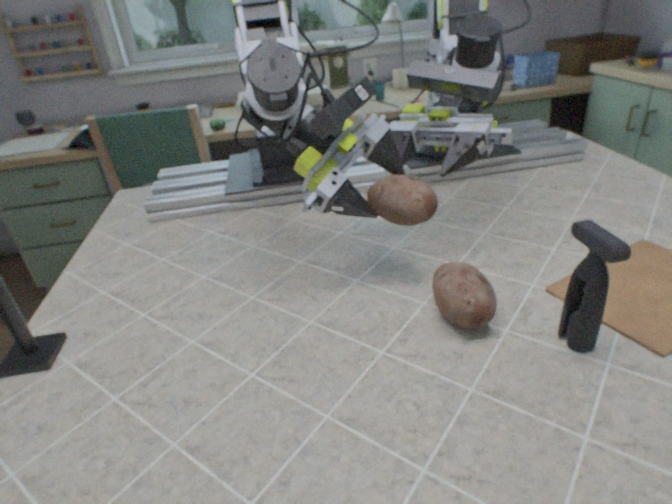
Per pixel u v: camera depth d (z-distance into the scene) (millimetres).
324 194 554
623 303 543
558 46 2406
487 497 365
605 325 522
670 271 591
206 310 616
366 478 388
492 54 645
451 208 815
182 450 428
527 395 448
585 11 2691
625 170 891
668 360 470
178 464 416
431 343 522
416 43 2614
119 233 847
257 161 960
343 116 530
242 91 2603
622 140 1986
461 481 378
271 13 621
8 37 2282
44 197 2067
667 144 1762
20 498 400
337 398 465
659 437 397
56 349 558
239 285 661
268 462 409
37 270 2233
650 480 365
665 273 588
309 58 564
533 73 2222
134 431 452
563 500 358
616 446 393
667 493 355
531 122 1083
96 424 464
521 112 2236
